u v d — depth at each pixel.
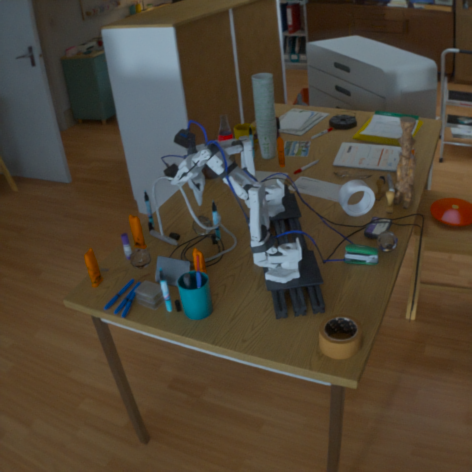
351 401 1.937
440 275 2.505
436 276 2.502
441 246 2.041
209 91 2.822
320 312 1.304
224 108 2.974
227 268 1.506
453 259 2.598
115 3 4.987
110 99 4.758
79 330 2.441
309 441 1.804
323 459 1.729
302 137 2.230
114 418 1.975
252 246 1.367
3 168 3.674
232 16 2.815
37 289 2.749
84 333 2.421
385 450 1.721
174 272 1.450
